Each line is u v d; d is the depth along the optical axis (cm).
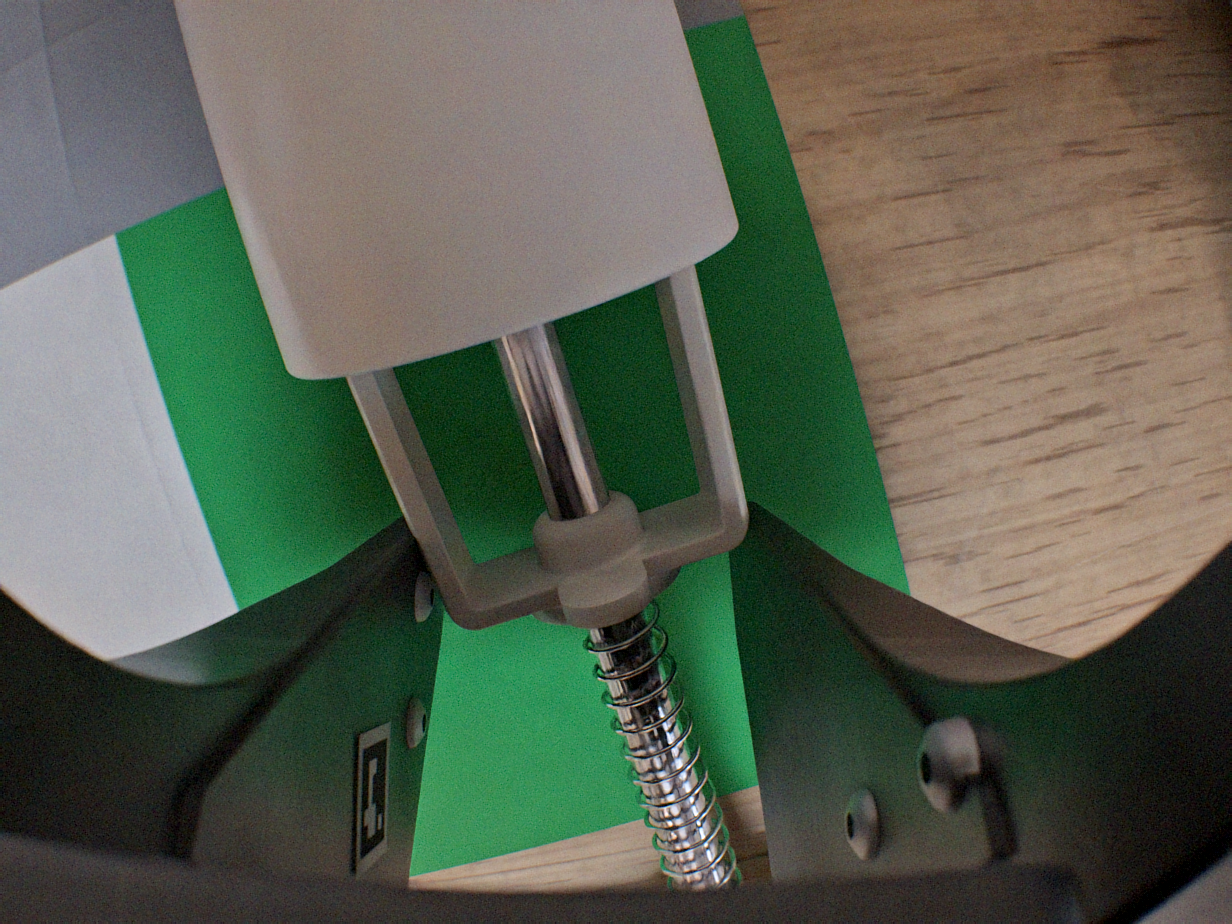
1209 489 16.2
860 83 15.0
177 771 5.8
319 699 8.6
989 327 15.7
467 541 16.1
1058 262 15.5
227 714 6.7
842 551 16.2
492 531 16.0
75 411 15.6
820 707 10.0
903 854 7.5
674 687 16.5
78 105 14.7
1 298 15.3
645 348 15.6
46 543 16.0
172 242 15.2
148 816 5.3
